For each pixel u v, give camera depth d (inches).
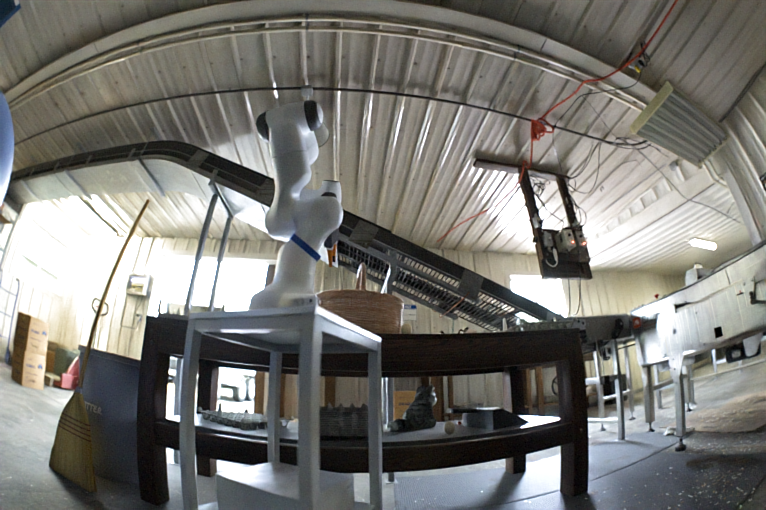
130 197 107.11
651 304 64.59
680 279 194.01
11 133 10.13
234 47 56.54
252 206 74.72
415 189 117.44
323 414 39.39
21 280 75.53
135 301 126.98
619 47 53.31
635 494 27.12
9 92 30.39
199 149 74.60
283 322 21.81
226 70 62.94
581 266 90.03
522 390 61.92
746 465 15.24
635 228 115.45
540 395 126.09
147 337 35.56
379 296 47.78
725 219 97.09
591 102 72.21
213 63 59.93
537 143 91.52
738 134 53.81
